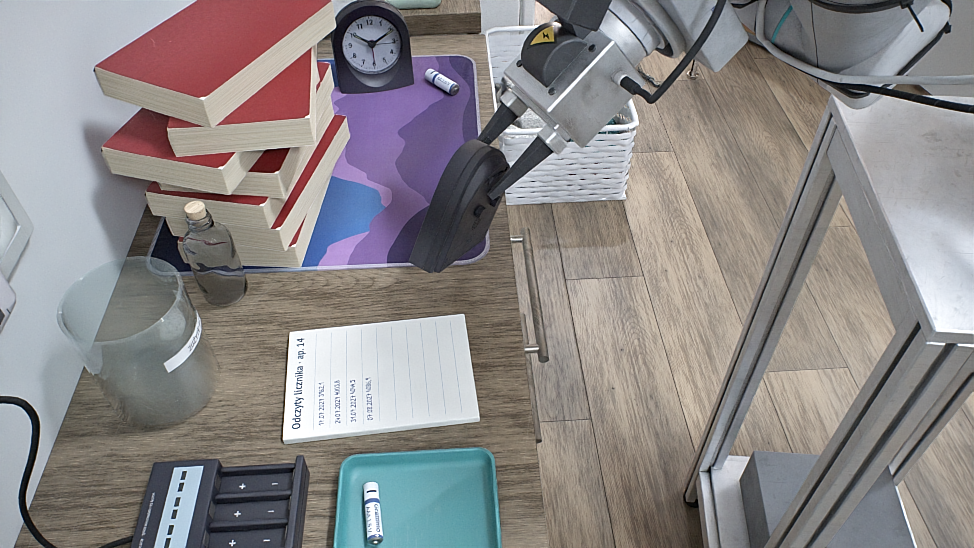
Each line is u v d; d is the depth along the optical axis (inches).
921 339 23.68
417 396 22.79
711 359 66.29
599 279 73.20
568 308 70.61
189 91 22.14
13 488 20.07
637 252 75.78
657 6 21.06
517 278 73.38
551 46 21.71
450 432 22.23
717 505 50.40
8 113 20.70
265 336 24.85
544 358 28.90
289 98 23.70
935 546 54.33
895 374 25.23
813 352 66.74
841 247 76.04
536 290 31.21
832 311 70.08
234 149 23.38
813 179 33.75
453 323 24.80
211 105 22.27
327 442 22.03
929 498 56.93
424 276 26.72
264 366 23.99
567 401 63.32
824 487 30.62
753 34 102.92
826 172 33.36
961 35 87.10
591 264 74.64
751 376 44.55
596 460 59.41
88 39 25.55
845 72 23.11
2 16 20.64
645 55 22.98
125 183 27.87
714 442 49.85
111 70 22.91
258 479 20.61
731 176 84.14
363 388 23.01
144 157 23.38
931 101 20.77
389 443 21.99
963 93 88.43
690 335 68.21
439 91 34.95
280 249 26.07
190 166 23.10
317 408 22.51
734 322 69.24
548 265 74.59
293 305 25.80
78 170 24.41
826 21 20.28
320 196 29.24
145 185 29.67
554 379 64.92
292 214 26.25
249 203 24.78
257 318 25.40
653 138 89.26
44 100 22.57
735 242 76.68
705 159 86.34
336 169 30.93
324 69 28.69
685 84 97.43
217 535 19.50
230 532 19.55
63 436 22.24
